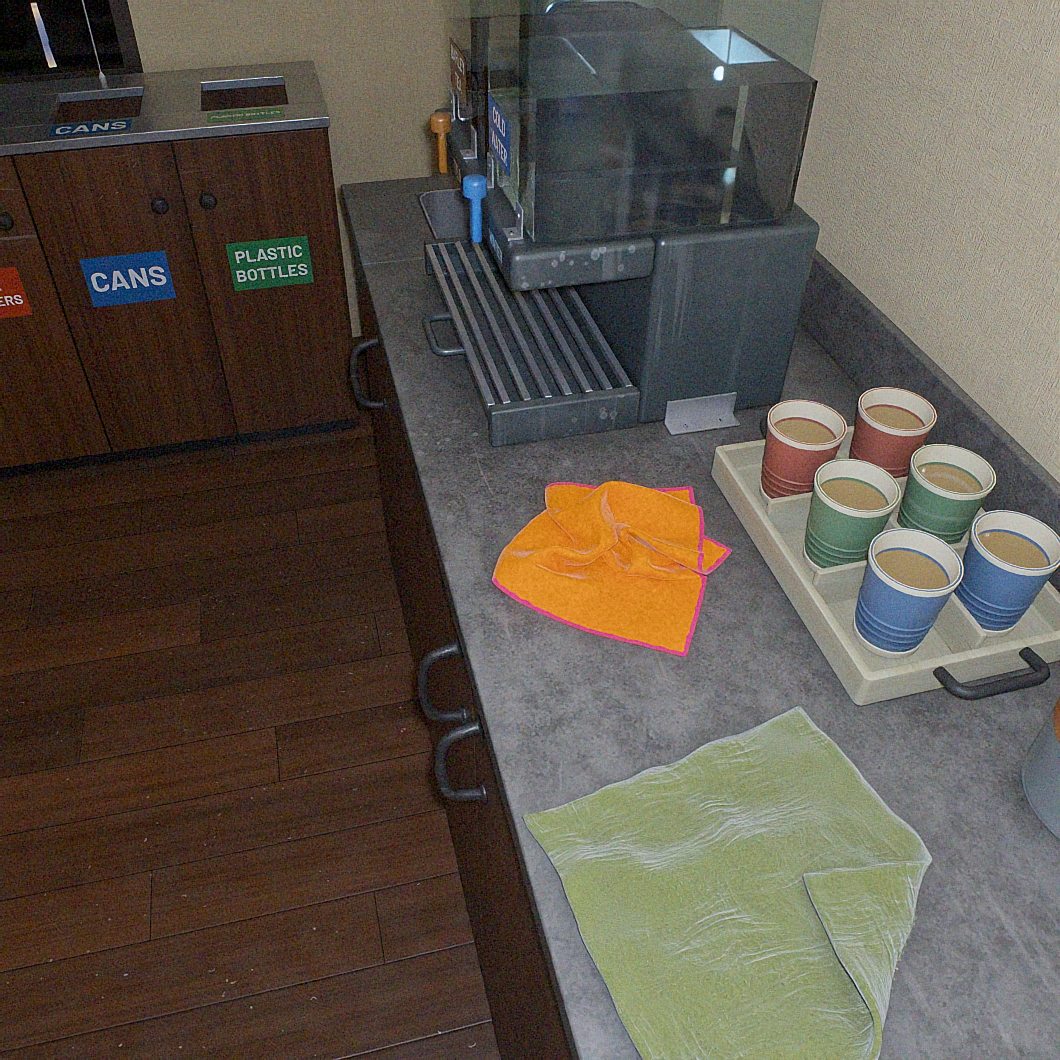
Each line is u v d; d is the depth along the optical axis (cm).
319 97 192.9
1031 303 83.5
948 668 73.5
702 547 86.5
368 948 143.1
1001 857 64.5
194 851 154.3
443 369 108.7
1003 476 86.1
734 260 90.0
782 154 84.5
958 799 67.9
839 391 106.8
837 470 82.2
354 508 218.4
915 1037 55.7
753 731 71.2
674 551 82.7
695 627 80.0
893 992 57.7
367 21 211.0
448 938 144.5
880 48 98.2
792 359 111.6
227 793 162.5
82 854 153.4
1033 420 85.6
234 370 216.3
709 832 64.7
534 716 72.9
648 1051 54.3
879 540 74.6
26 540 208.6
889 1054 55.0
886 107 98.9
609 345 105.7
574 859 62.8
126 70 209.3
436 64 220.9
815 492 79.6
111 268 193.4
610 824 65.4
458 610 81.0
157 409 217.8
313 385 224.3
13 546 207.1
